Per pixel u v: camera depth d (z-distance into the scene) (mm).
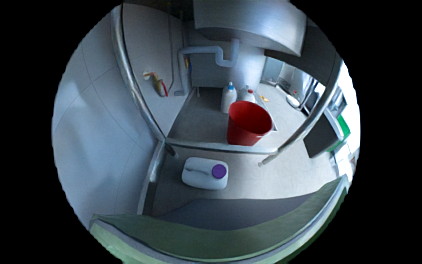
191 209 131
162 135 370
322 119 314
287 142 282
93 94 85
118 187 175
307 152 511
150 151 412
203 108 899
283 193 361
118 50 71
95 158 107
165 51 350
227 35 217
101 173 119
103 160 138
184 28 405
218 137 677
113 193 142
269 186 420
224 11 72
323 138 299
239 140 490
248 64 609
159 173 484
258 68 610
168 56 399
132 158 280
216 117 814
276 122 780
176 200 402
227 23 108
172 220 63
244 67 644
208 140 662
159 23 172
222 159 568
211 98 1022
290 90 1182
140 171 323
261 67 592
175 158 561
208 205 195
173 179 484
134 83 168
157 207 356
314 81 480
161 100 466
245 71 674
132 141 283
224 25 115
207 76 789
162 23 188
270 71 1231
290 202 79
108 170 151
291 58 206
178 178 490
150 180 279
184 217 79
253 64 594
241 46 484
